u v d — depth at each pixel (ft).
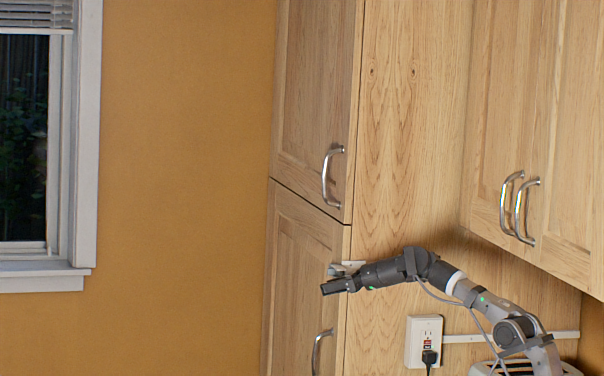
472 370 11.386
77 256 14.446
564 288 12.026
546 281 11.968
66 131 14.575
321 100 11.871
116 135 14.387
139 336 14.829
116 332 14.754
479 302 10.254
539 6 10.317
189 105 14.535
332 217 11.672
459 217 11.606
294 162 12.536
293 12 12.532
